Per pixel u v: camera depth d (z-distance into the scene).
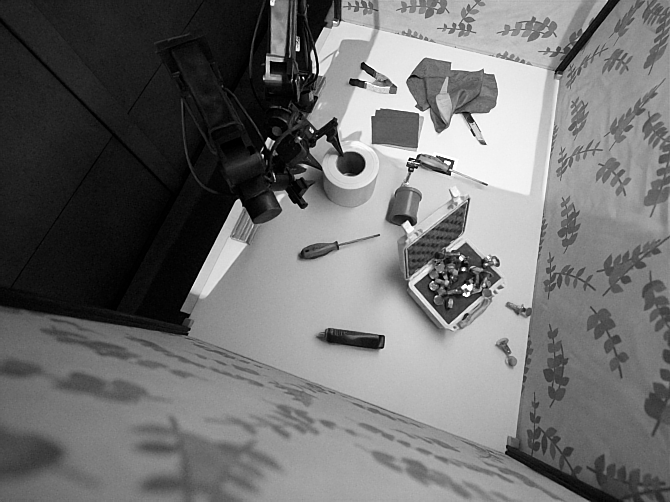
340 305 0.802
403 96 1.042
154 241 1.843
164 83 1.636
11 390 0.158
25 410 0.143
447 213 0.668
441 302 0.730
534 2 0.928
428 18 1.063
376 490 0.200
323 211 0.894
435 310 0.731
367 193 0.856
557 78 1.065
